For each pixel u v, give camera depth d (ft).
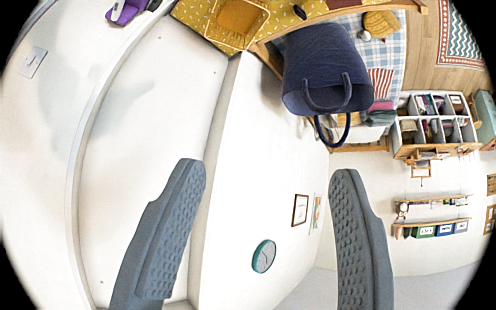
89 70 0.617
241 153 1.976
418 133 3.195
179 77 1.267
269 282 2.507
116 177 0.857
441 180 2.370
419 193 3.186
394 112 2.765
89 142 0.688
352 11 0.945
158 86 1.114
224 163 1.753
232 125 1.866
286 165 2.954
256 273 2.166
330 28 1.582
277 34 1.732
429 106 2.585
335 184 0.218
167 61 1.150
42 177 0.345
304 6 0.831
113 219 0.794
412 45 1.594
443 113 2.290
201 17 1.088
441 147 2.018
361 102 1.813
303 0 0.770
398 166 4.207
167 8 0.883
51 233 0.320
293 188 3.212
